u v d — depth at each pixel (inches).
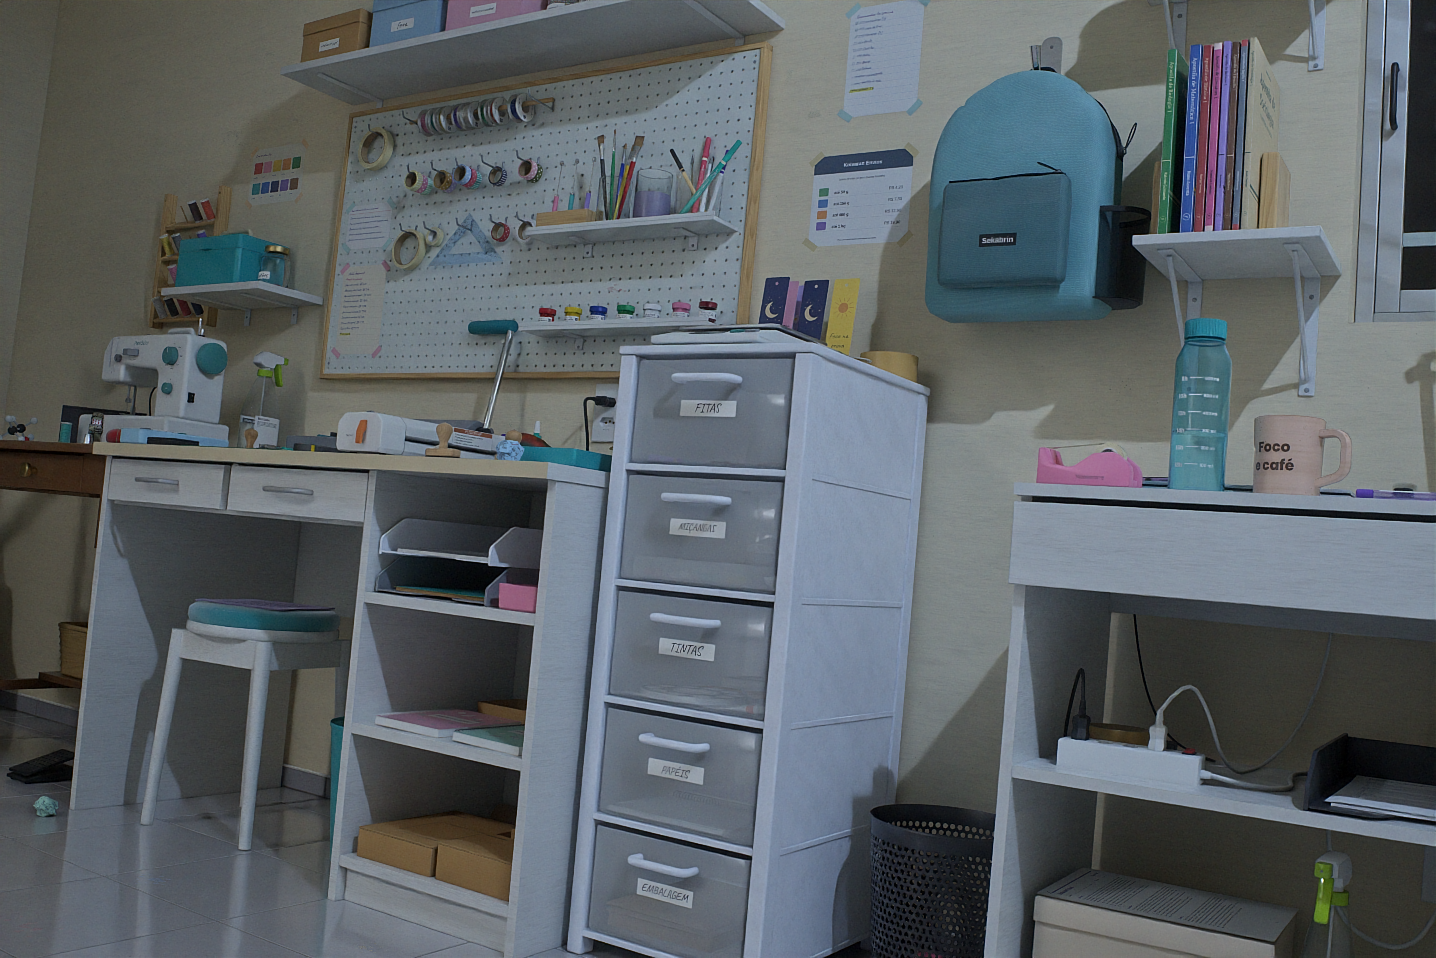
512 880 75.89
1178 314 74.93
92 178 147.09
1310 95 75.68
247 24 133.63
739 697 78.44
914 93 90.15
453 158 113.26
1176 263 74.39
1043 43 85.12
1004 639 82.81
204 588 110.51
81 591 139.96
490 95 111.56
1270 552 58.02
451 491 91.49
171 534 107.60
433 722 84.07
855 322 90.97
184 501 96.77
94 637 102.05
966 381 85.98
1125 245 80.99
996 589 83.44
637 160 101.91
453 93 115.47
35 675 143.50
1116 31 82.60
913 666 86.05
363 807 85.73
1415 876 68.73
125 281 141.12
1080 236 76.93
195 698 110.15
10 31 150.72
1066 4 84.64
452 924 79.16
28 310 151.96
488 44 104.62
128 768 104.98
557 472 76.76
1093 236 76.61
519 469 77.12
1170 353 78.82
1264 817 57.74
